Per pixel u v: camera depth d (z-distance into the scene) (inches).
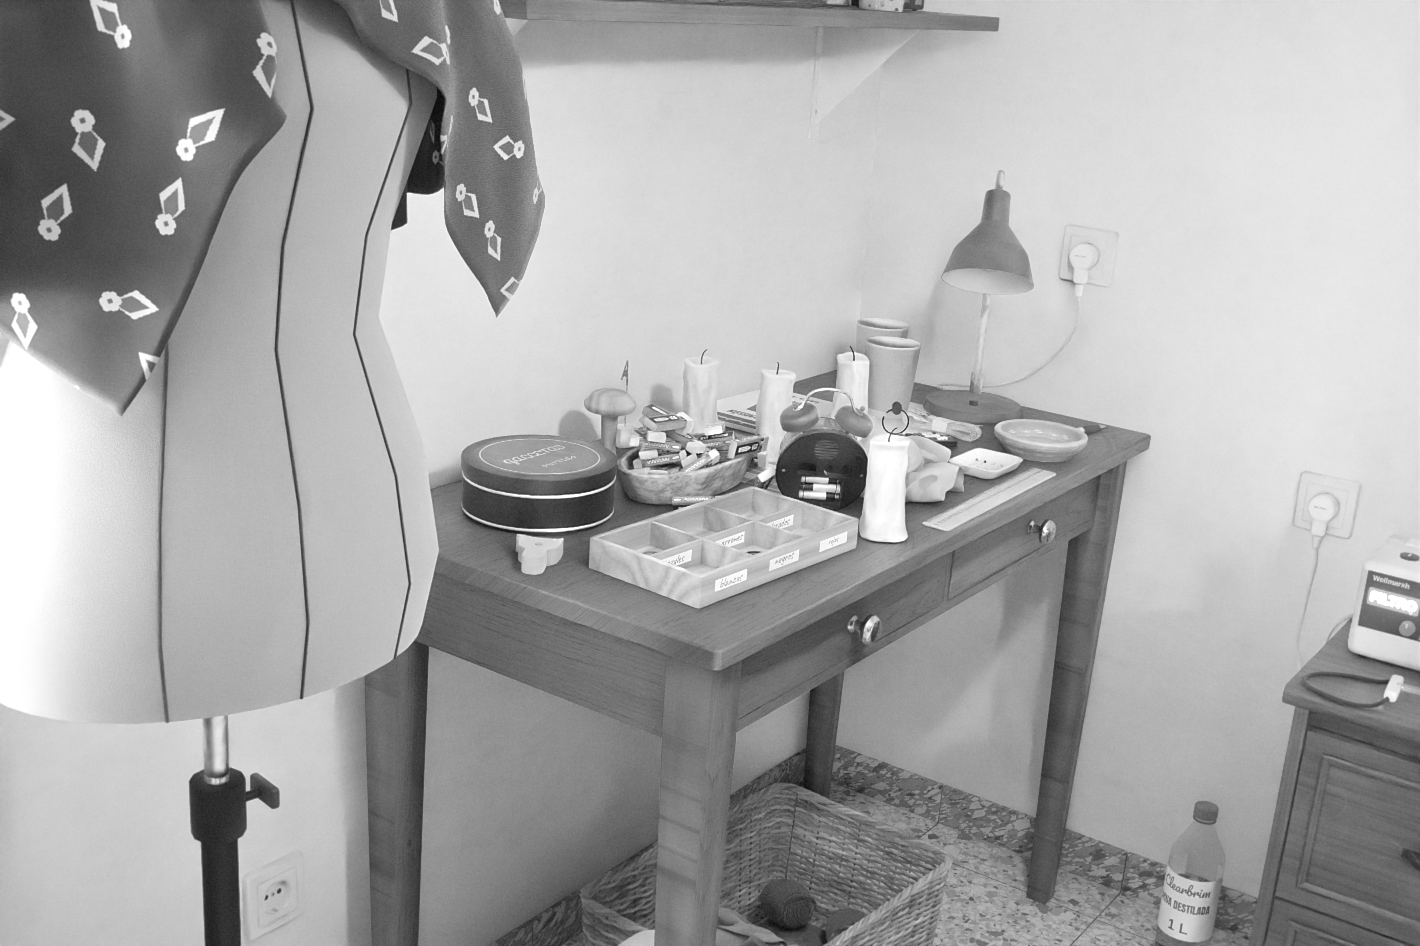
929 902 88.12
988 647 104.09
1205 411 92.56
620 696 64.19
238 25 36.34
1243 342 90.46
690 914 63.70
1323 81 85.09
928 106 98.75
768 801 95.66
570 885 92.25
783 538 68.20
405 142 42.55
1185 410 93.24
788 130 93.07
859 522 72.44
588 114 78.53
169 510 40.52
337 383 43.36
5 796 60.14
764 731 106.76
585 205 79.89
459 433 76.17
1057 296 96.40
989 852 105.43
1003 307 98.60
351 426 43.70
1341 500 88.65
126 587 40.50
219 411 40.99
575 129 78.01
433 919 82.75
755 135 90.48
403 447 45.87
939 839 106.64
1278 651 92.91
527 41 73.92
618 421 86.09
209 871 48.93
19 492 40.34
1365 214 85.24
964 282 87.71
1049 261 96.24
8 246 37.94
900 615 73.88
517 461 70.61
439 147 49.33
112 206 37.17
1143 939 96.71
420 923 81.96
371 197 42.36
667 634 60.04
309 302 42.07
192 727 66.86
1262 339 89.80
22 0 35.76
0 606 40.84
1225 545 93.49
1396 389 86.15
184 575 40.91
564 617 62.93
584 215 80.00
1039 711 102.87
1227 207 89.43
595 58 78.02
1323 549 90.20
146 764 65.31
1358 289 86.24
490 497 69.24
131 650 40.84
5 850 60.66
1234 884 97.44
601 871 94.56
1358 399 87.42
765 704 65.66
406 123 42.01
